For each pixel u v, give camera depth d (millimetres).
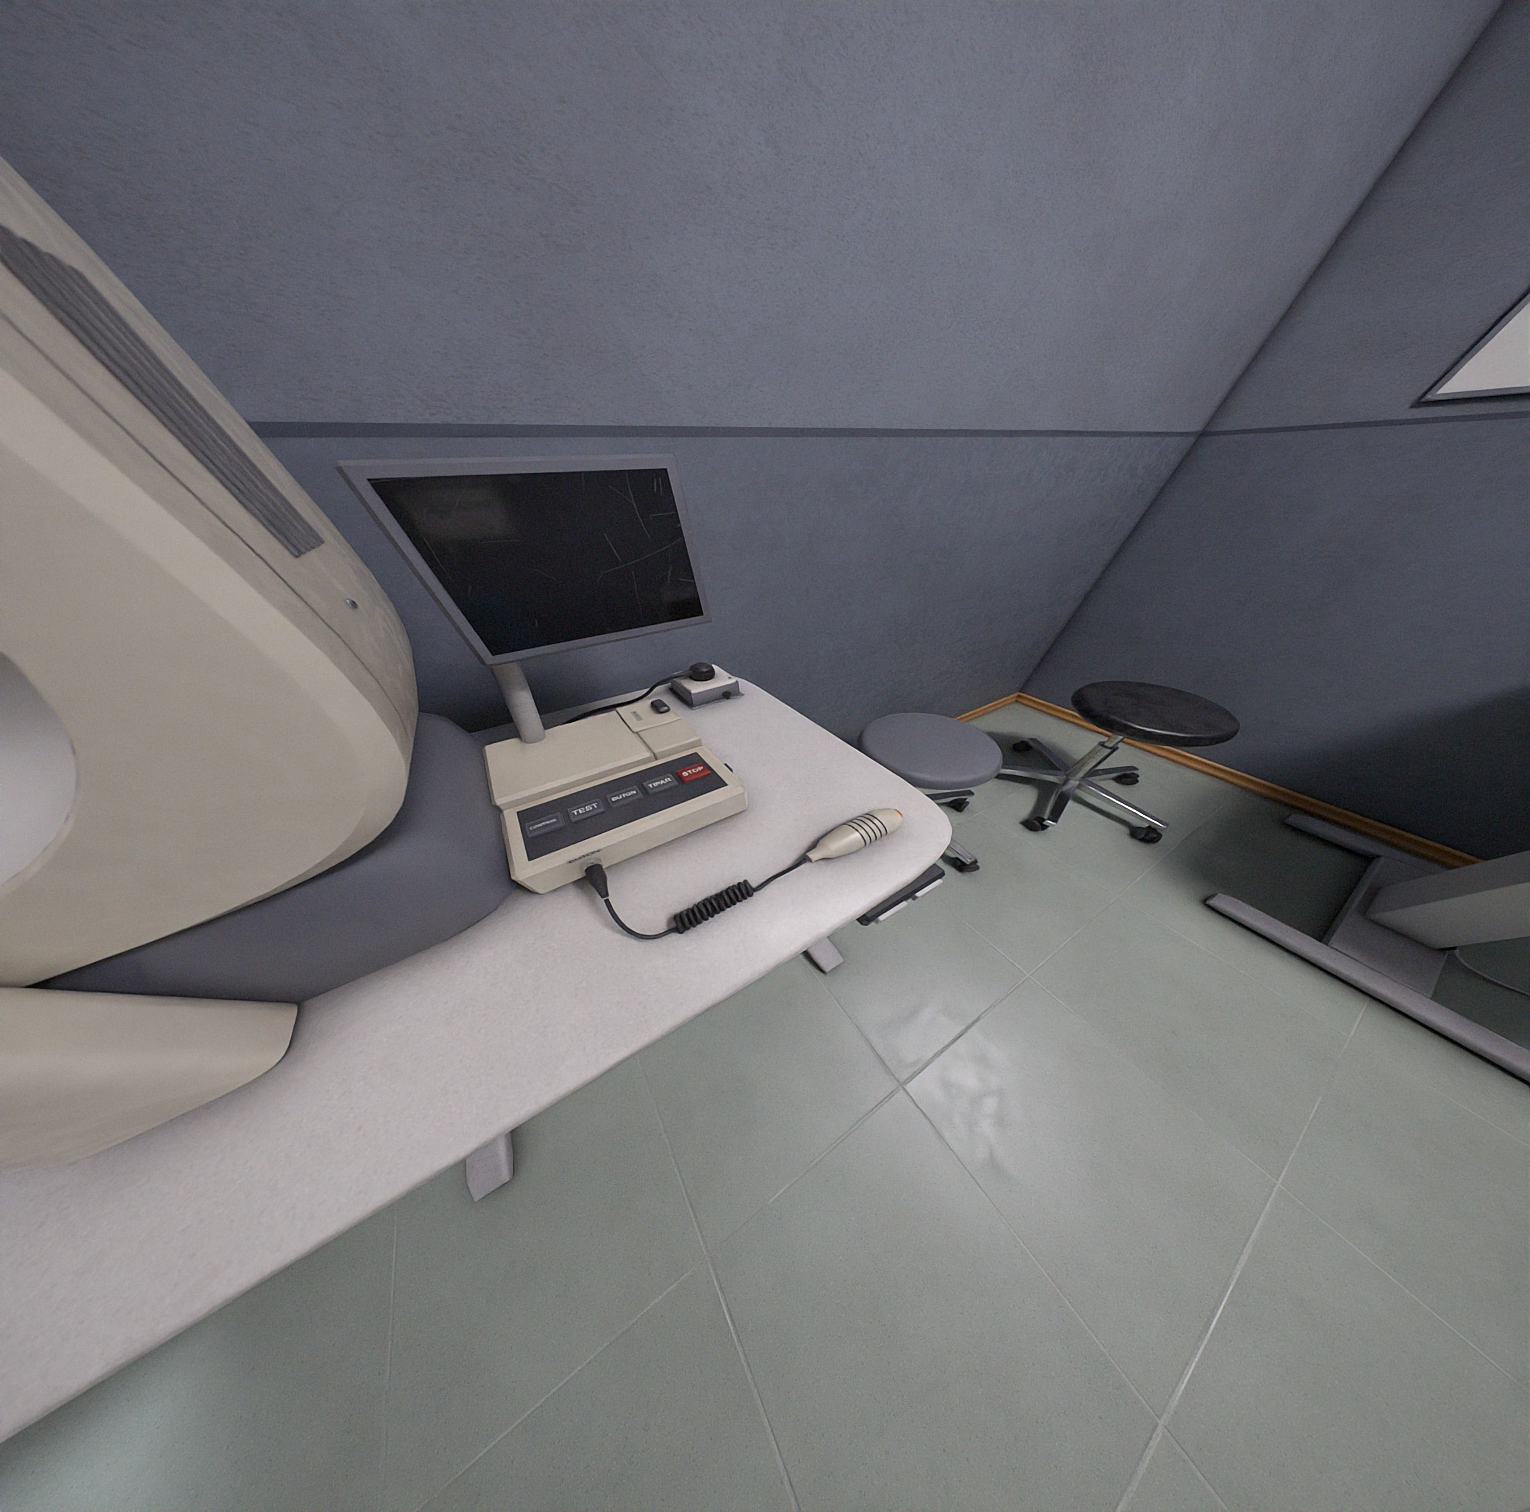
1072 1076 706
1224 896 952
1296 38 498
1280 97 538
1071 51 407
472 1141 221
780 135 354
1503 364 709
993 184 452
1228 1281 527
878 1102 685
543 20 270
